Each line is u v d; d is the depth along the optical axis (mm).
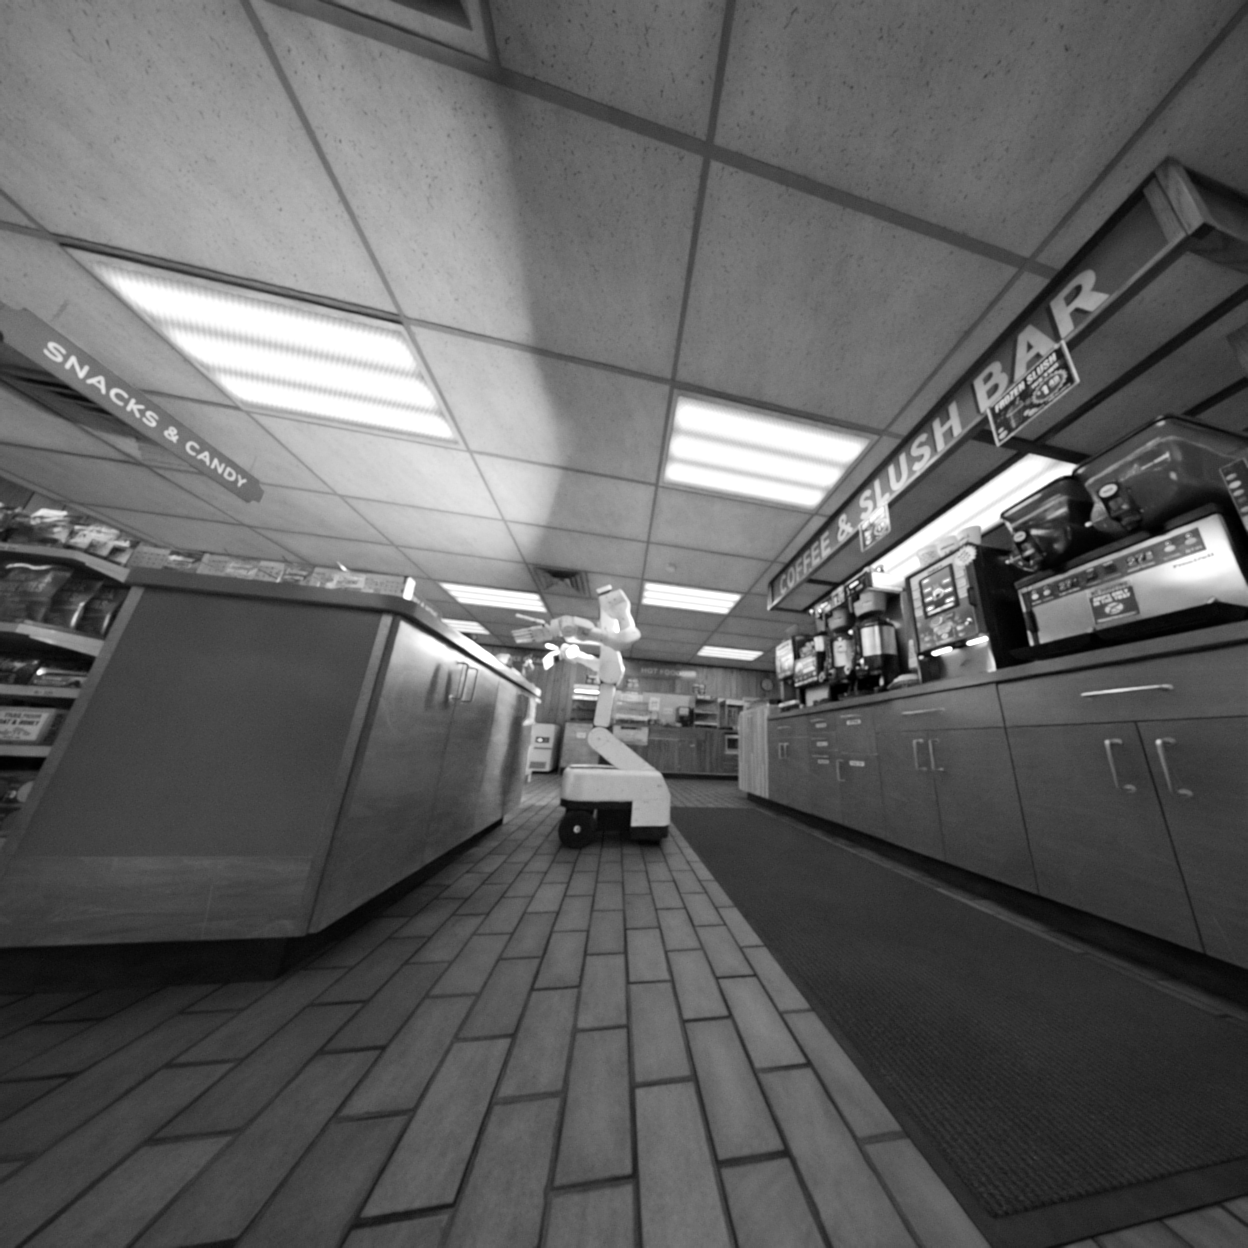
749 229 1051
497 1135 394
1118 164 906
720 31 763
